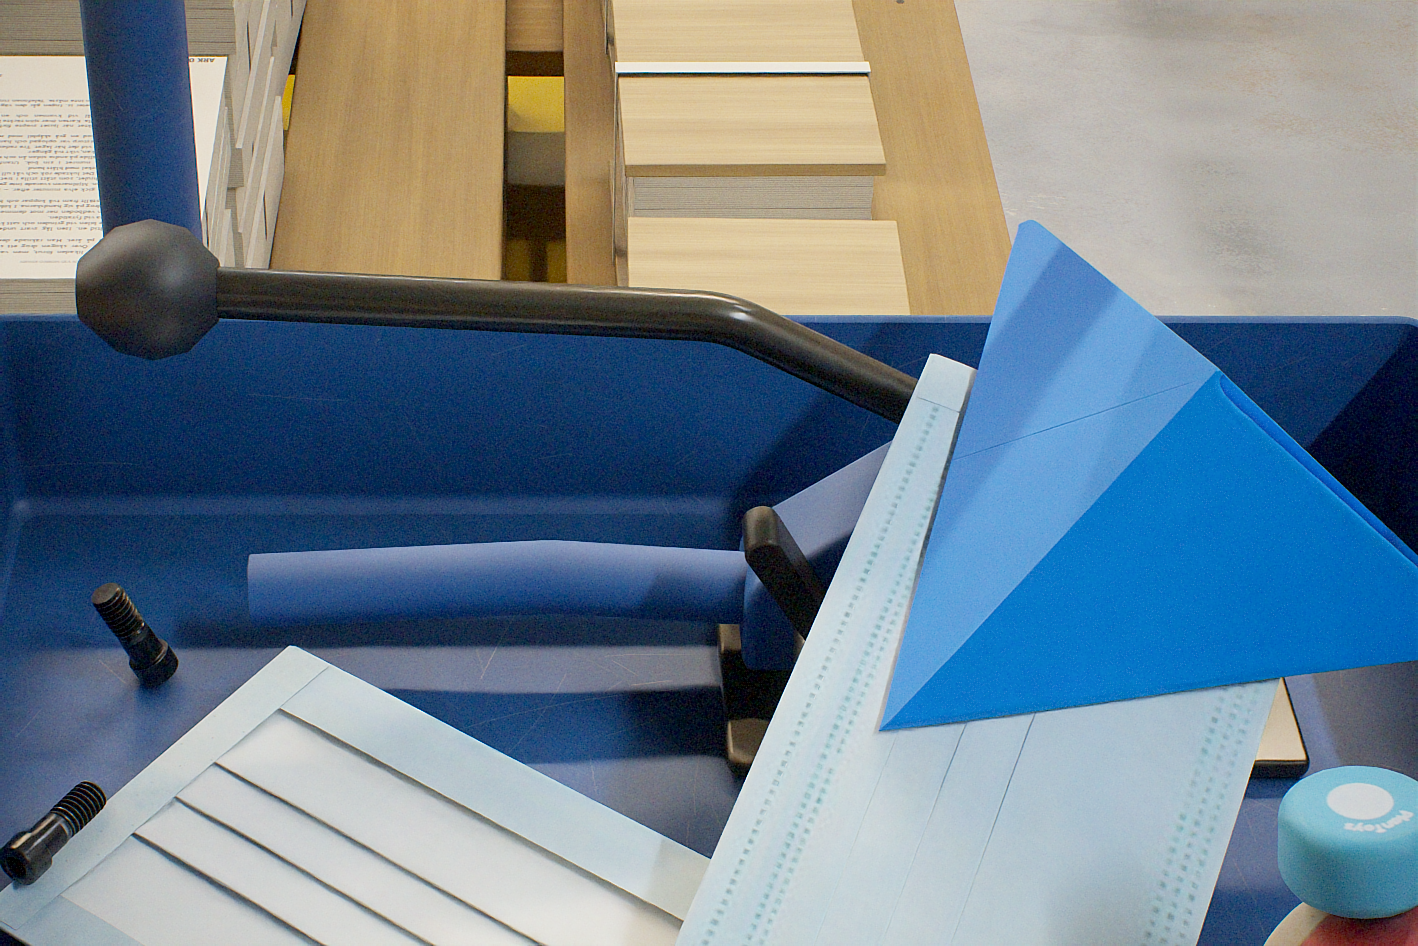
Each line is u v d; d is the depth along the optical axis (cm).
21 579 74.7
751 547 67.2
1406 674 73.4
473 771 66.5
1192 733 64.5
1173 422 62.3
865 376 70.1
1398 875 54.9
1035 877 61.9
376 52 212.7
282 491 77.2
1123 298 66.2
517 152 230.5
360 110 206.0
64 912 64.5
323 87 208.4
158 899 64.8
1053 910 61.6
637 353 75.2
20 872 65.1
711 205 177.0
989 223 196.7
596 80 210.4
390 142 202.7
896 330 75.1
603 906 63.4
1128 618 63.6
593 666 72.7
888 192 199.5
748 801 61.9
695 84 182.7
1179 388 62.7
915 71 212.9
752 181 176.2
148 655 70.9
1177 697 64.9
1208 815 63.5
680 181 175.9
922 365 75.8
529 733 70.7
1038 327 67.9
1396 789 56.2
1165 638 64.0
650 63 184.0
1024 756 63.3
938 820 62.2
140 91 72.7
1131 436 62.9
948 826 62.2
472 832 65.4
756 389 76.0
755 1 191.6
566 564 70.7
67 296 145.7
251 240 181.3
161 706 71.0
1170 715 64.6
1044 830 62.5
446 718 71.0
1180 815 63.3
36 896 65.0
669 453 77.1
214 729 68.3
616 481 77.5
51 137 155.7
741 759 69.3
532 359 75.2
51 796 68.4
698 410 76.3
